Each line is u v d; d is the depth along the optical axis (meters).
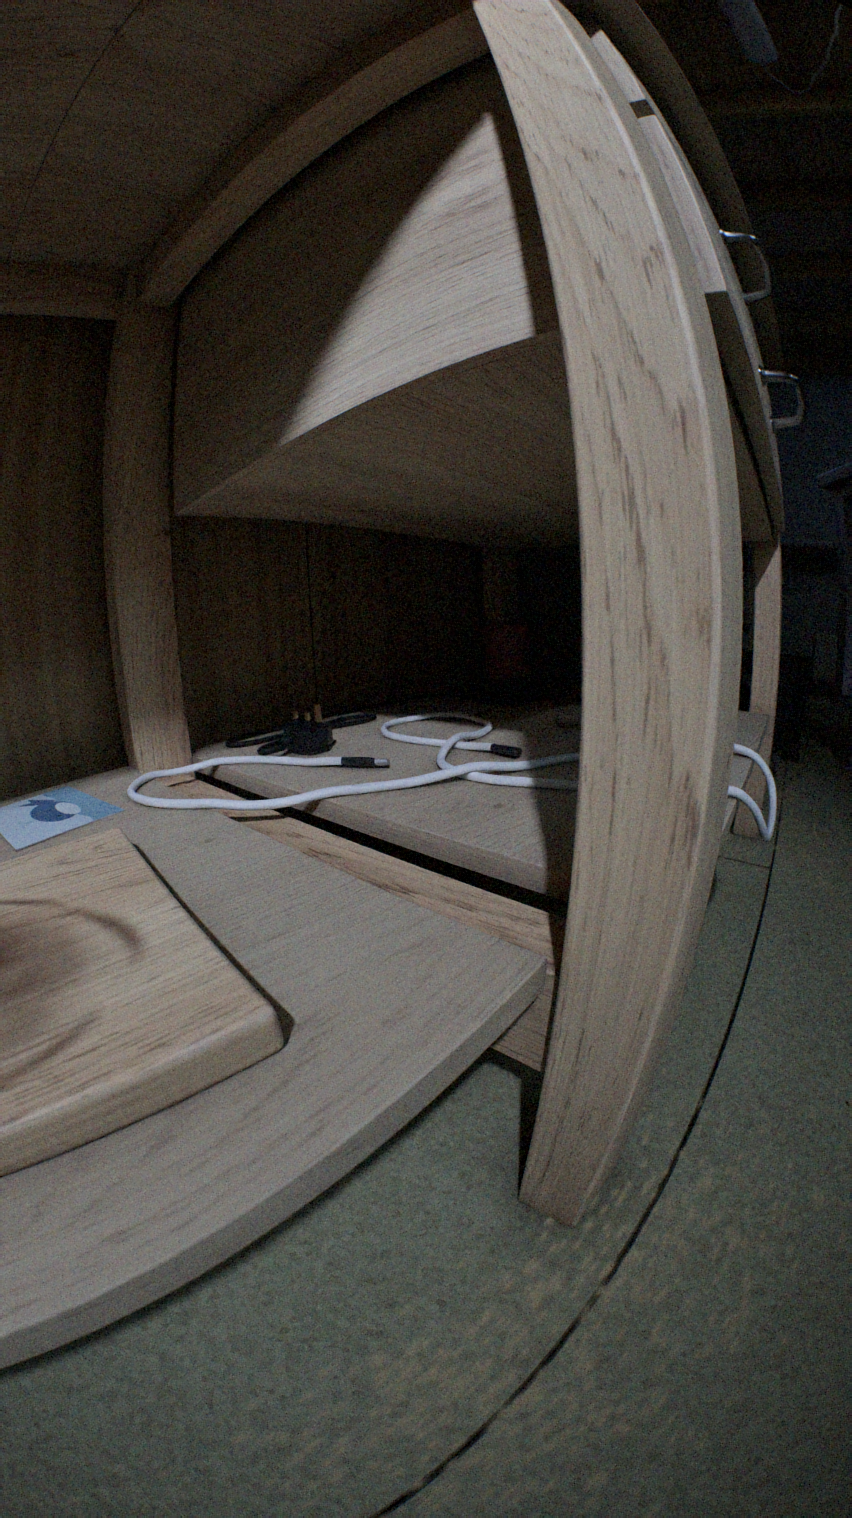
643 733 0.143
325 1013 0.165
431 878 0.296
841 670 1.030
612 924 0.166
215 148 0.174
